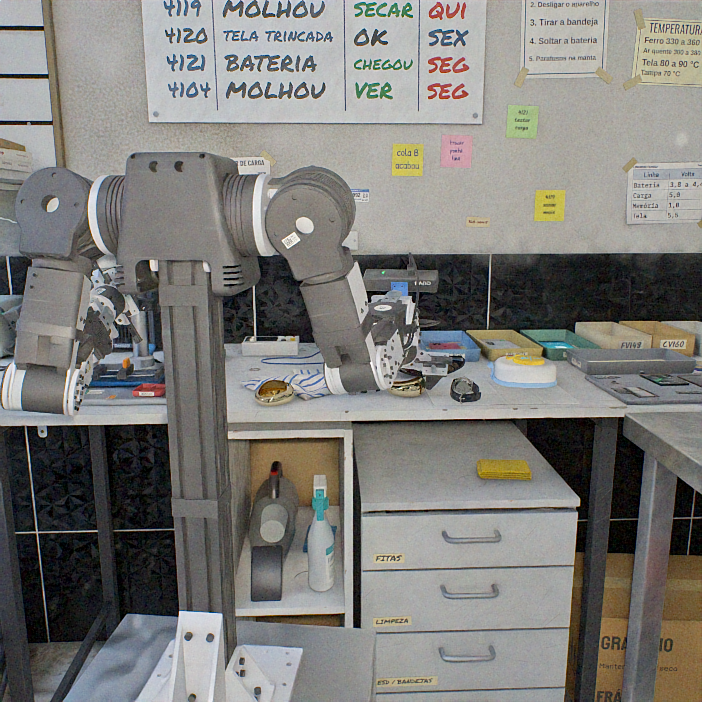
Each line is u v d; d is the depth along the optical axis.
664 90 1.622
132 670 1.039
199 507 0.868
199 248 0.768
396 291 1.069
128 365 1.269
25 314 0.781
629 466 1.816
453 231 1.670
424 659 1.267
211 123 1.591
